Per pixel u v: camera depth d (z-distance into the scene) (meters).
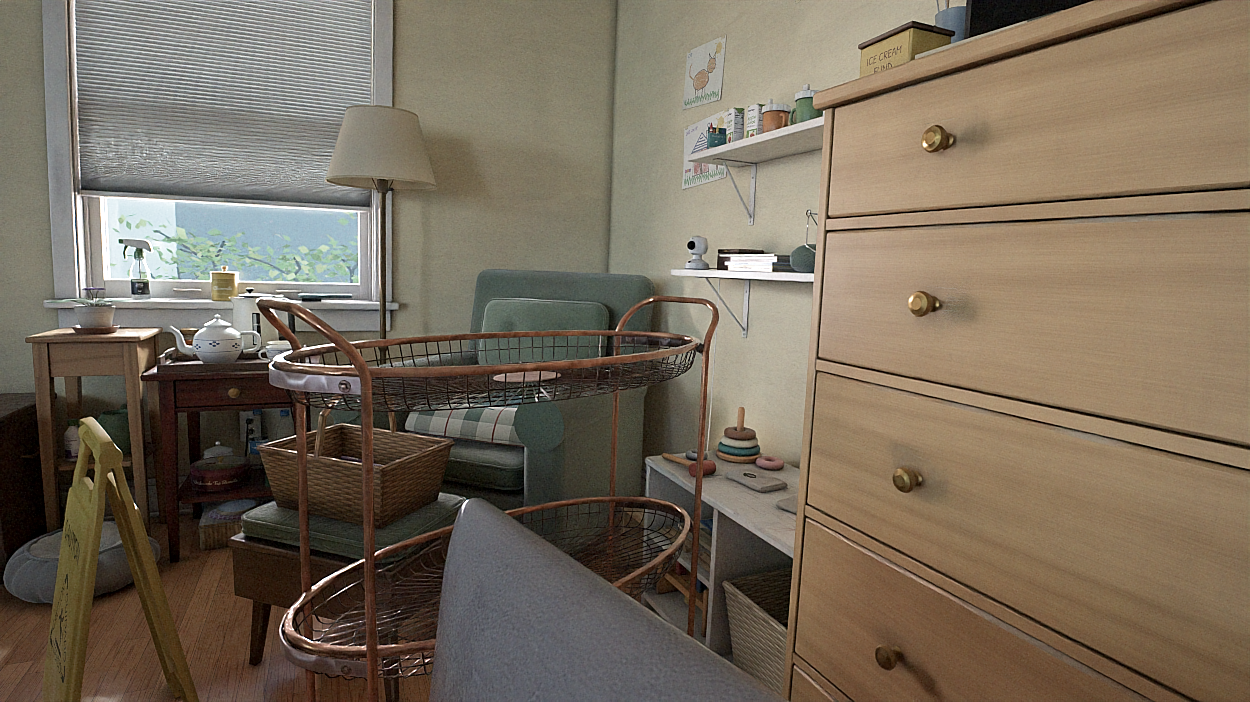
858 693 0.871
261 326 2.178
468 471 1.776
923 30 0.833
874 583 0.844
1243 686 0.486
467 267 2.649
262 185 2.319
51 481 1.864
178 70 2.169
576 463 1.739
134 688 1.354
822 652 0.937
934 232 0.752
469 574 0.529
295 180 2.367
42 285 2.067
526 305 2.332
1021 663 0.657
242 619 1.648
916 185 0.774
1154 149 0.541
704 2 2.125
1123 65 0.561
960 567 0.725
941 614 0.748
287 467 1.412
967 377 0.715
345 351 0.714
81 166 2.087
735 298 1.992
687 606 1.687
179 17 2.154
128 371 1.916
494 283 2.496
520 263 2.740
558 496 1.668
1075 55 0.599
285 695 1.365
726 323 2.040
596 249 2.877
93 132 2.095
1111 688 0.576
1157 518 0.543
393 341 1.039
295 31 2.302
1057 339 0.622
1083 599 0.601
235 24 2.224
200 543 2.022
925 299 0.735
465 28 2.528
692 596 1.230
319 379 0.738
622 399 2.021
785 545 1.194
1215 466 0.506
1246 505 0.486
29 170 2.015
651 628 0.406
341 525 1.384
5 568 1.683
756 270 1.556
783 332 1.782
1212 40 0.500
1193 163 0.515
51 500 1.870
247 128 2.279
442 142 2.547
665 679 0.365
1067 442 0.614
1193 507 0.519
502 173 2.661
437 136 2.536
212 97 2.222
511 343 2.326
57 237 2.055
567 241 2.816
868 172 0.844
